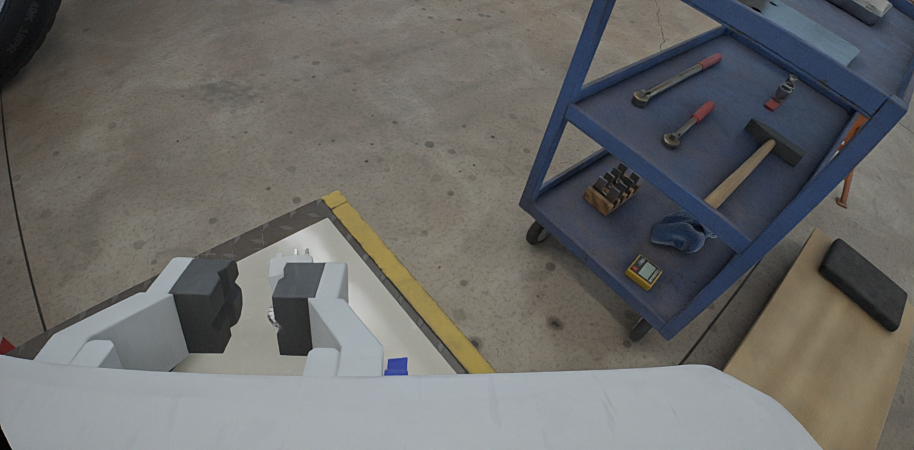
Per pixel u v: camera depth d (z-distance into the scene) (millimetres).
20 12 1220
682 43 1236
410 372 538
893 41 825
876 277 1334
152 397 59
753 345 1135
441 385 70
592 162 1376
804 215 677
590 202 1258
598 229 1206
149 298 90
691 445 64
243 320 539
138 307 87
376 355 84
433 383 70
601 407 69
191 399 60
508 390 70
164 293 93
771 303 1238
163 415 57
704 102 1114
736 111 1118
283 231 633
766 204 898
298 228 641
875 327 1249
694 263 1190
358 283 602
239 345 519
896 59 750
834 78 567
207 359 500
